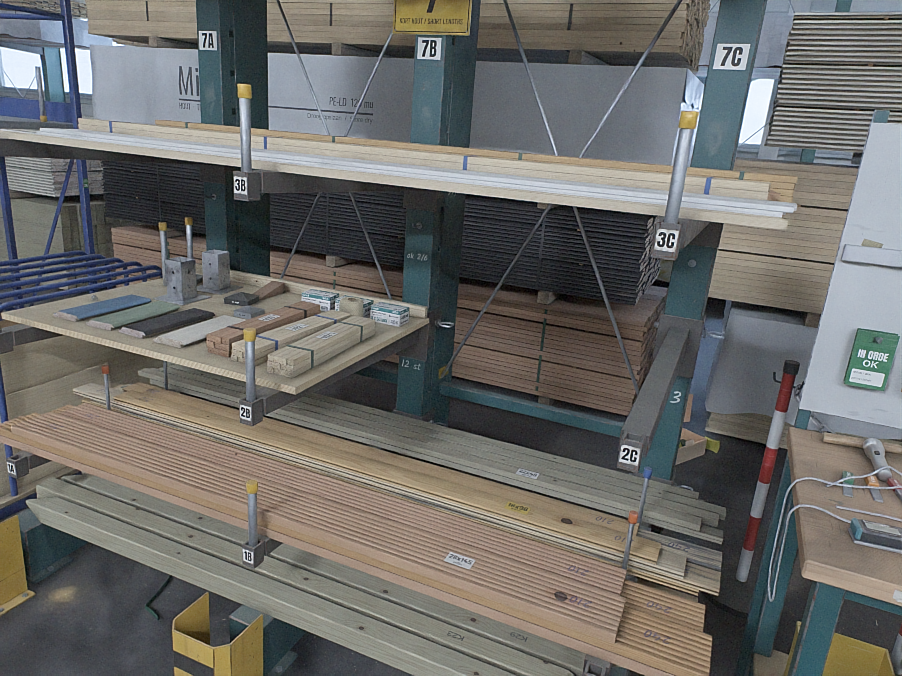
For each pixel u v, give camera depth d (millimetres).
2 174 3825
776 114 3359
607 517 2104
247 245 3087
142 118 4892
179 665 1822
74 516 2304
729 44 1997
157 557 2157
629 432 1416
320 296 2575
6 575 2248
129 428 2448
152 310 2360
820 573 1281
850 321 1766
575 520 2042
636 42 3473
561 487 2284
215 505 2030
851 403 1813
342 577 2095
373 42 4063
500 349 4218
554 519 2038
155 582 2413
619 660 1589
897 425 1782
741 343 3658
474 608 1725
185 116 4733
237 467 2230
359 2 4037
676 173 1226
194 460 2202
